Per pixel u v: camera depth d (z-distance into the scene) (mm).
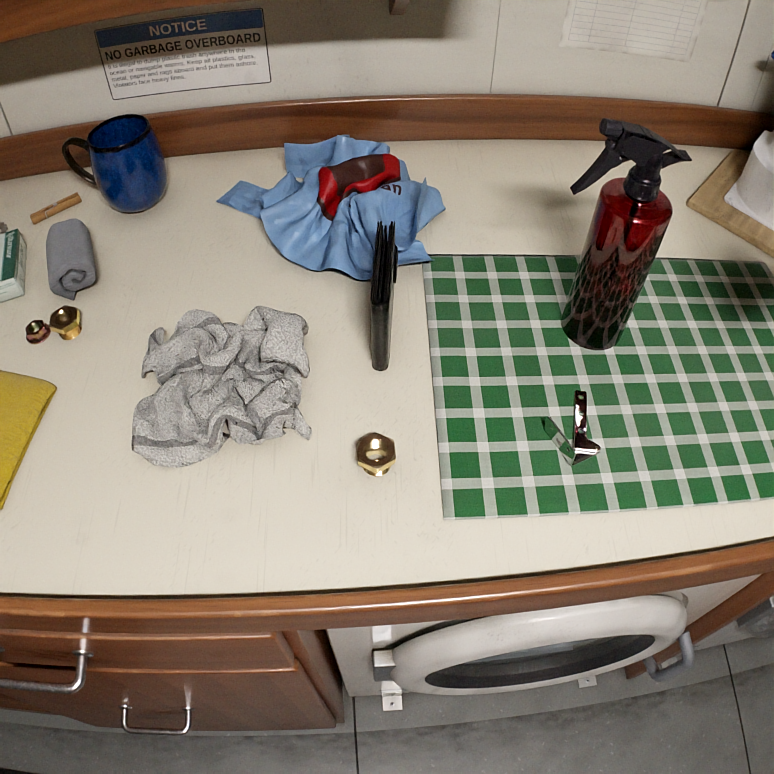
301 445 562
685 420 572
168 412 562
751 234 726
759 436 560
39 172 822
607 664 950
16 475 539
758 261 714
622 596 491
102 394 595
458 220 745
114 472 544
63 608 444
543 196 776
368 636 781
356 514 522
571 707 1208
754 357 618
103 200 781
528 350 623
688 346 627
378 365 602
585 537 507
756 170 714
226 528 514
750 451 550
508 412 579
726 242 733
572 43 745
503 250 714
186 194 782
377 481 540
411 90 797
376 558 499
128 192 711
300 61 751
